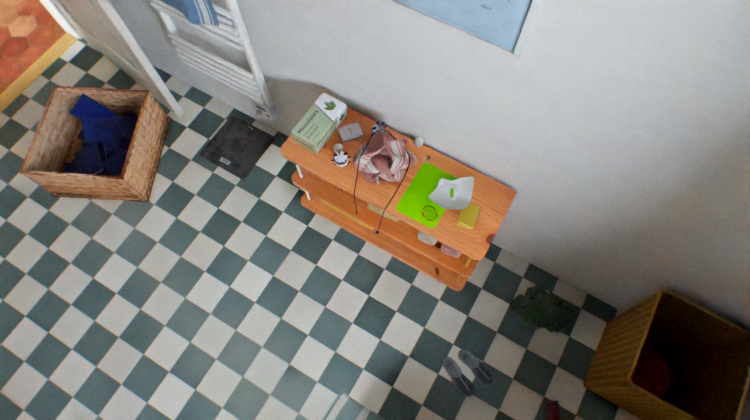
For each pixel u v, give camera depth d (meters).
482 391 2.127
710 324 1.823
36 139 2.333
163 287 2.307
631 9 1.004
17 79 2.782
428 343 2.207
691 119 1.155
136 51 2.186
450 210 1.792
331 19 1.568
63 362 2.173
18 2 3.013
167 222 2.437
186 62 2.269
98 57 2.843
